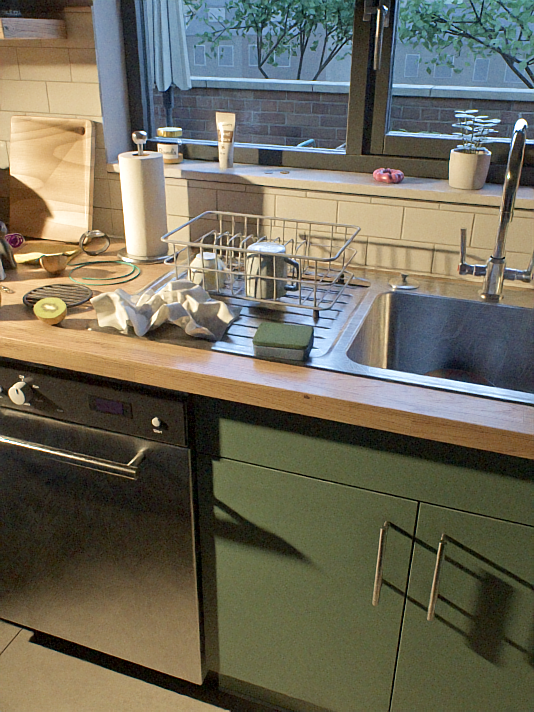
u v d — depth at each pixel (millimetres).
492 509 1015
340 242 1517
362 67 1460
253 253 1251
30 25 1408
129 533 1307
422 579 1120
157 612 1382
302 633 1277
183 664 1428
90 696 1530
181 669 1438
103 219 1708
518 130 1093
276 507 1163
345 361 1085
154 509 1253
